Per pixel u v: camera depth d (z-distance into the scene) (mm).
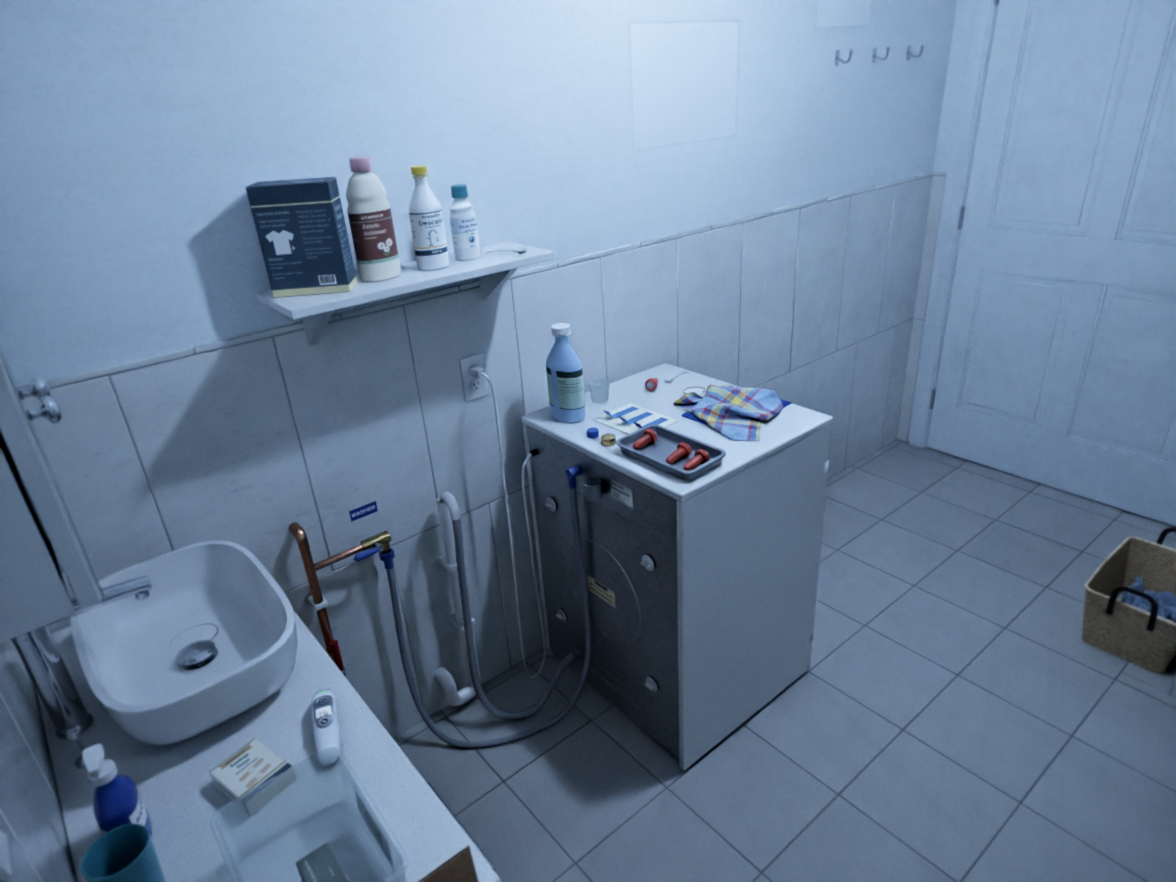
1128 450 2861
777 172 2455
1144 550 2432
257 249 1506
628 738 2075
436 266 1616
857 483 3248
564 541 2050
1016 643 2322
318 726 1170
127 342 1410
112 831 940
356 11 1491
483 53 1685
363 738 1180
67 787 1133
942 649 2316
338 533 1812
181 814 1077
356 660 1960
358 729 1198
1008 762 1940
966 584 2591
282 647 1206
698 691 1873
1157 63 2434
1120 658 2244
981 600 2512
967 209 3018
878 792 1881
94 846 926
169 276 1421
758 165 2386
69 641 1441
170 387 1476
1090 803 1825
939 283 3185
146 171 1349
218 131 1401
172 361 1464
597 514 1874
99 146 1296
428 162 1679
